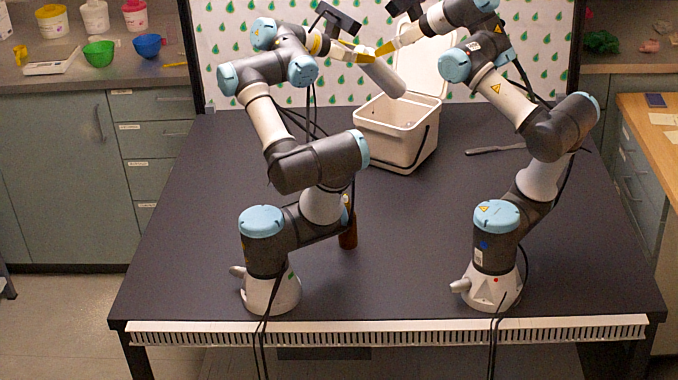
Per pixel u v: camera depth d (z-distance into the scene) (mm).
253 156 2080
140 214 2792
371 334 1486
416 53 2002
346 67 2236
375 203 1850
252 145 2133
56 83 2489
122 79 2469
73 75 2527
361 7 2131
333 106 2306
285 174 1260
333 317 1516
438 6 1438
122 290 1625
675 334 2265
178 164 2069
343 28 1489
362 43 2191
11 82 2521
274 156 1277
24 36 2909
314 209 1453
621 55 2393
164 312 1557
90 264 3032
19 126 2610
